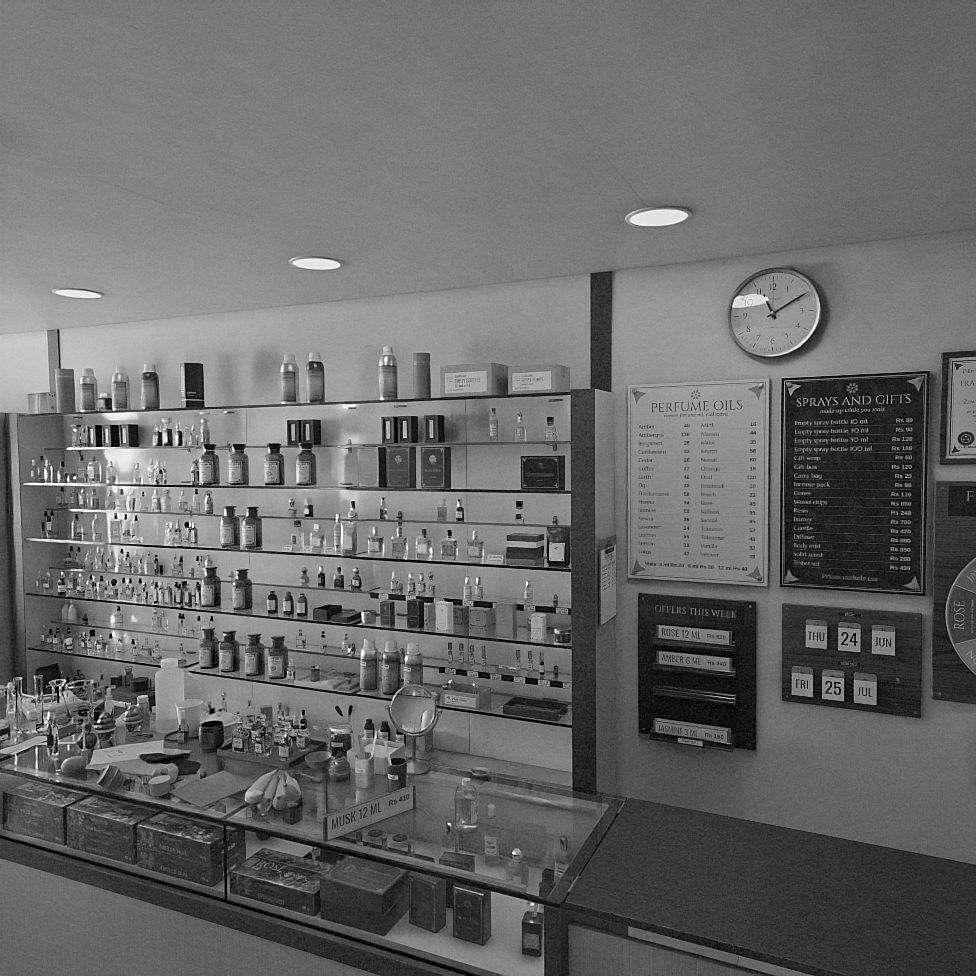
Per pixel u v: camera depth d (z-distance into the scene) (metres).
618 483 3.106
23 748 2.631
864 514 2.725
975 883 1.779
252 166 1.928
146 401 3.842
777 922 1.629
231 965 2.107
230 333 3.903
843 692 2.753
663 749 3.083
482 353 3.328
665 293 2.993
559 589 3.228
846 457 2.740
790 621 2.847
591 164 1.931
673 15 1.283
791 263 2.803
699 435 2.946
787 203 2.262
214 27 1.308
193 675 4.113
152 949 2.230
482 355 3.329
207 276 3.113
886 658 2.723
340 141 1.776
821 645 2.793
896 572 2.693
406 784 2.250
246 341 3.863
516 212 2.307
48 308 3.790
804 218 2.412
